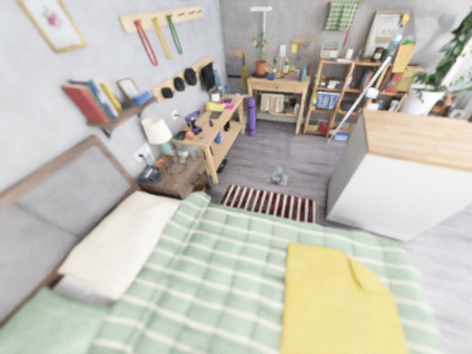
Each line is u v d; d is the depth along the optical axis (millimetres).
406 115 1415
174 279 954
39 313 785
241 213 1201
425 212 1334
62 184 937
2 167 774
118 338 767
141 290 886
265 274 962
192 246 1072
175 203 1219
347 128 3014
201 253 1045
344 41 2075
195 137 1809
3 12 704
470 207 1891
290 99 2794
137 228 1048
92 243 976
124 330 784
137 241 997
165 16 1445
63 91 926
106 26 1063
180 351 758
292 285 906
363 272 932
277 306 859
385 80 2112
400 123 1333
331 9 1982
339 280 918
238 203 1979
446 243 1631
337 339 763
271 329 799
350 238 1070
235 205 1962
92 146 1069
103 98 992
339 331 781
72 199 991
